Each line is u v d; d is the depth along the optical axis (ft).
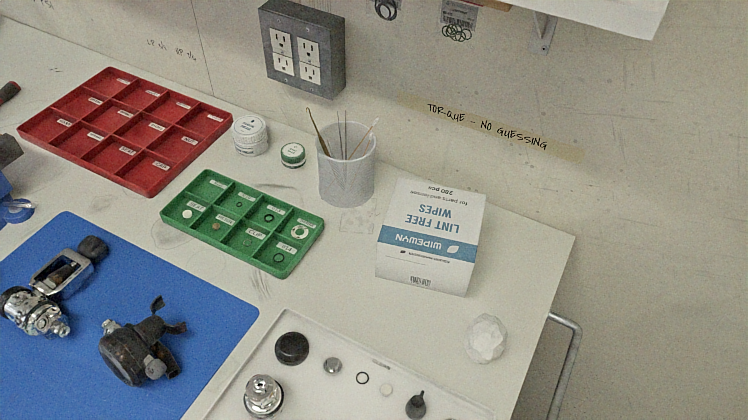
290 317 2.295
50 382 2.090
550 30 2.008
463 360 2.200
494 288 2.430
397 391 2.096
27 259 2.462
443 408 2.056
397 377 2.133
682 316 2.670
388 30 2.366
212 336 2.233
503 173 2.602
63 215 2.635
